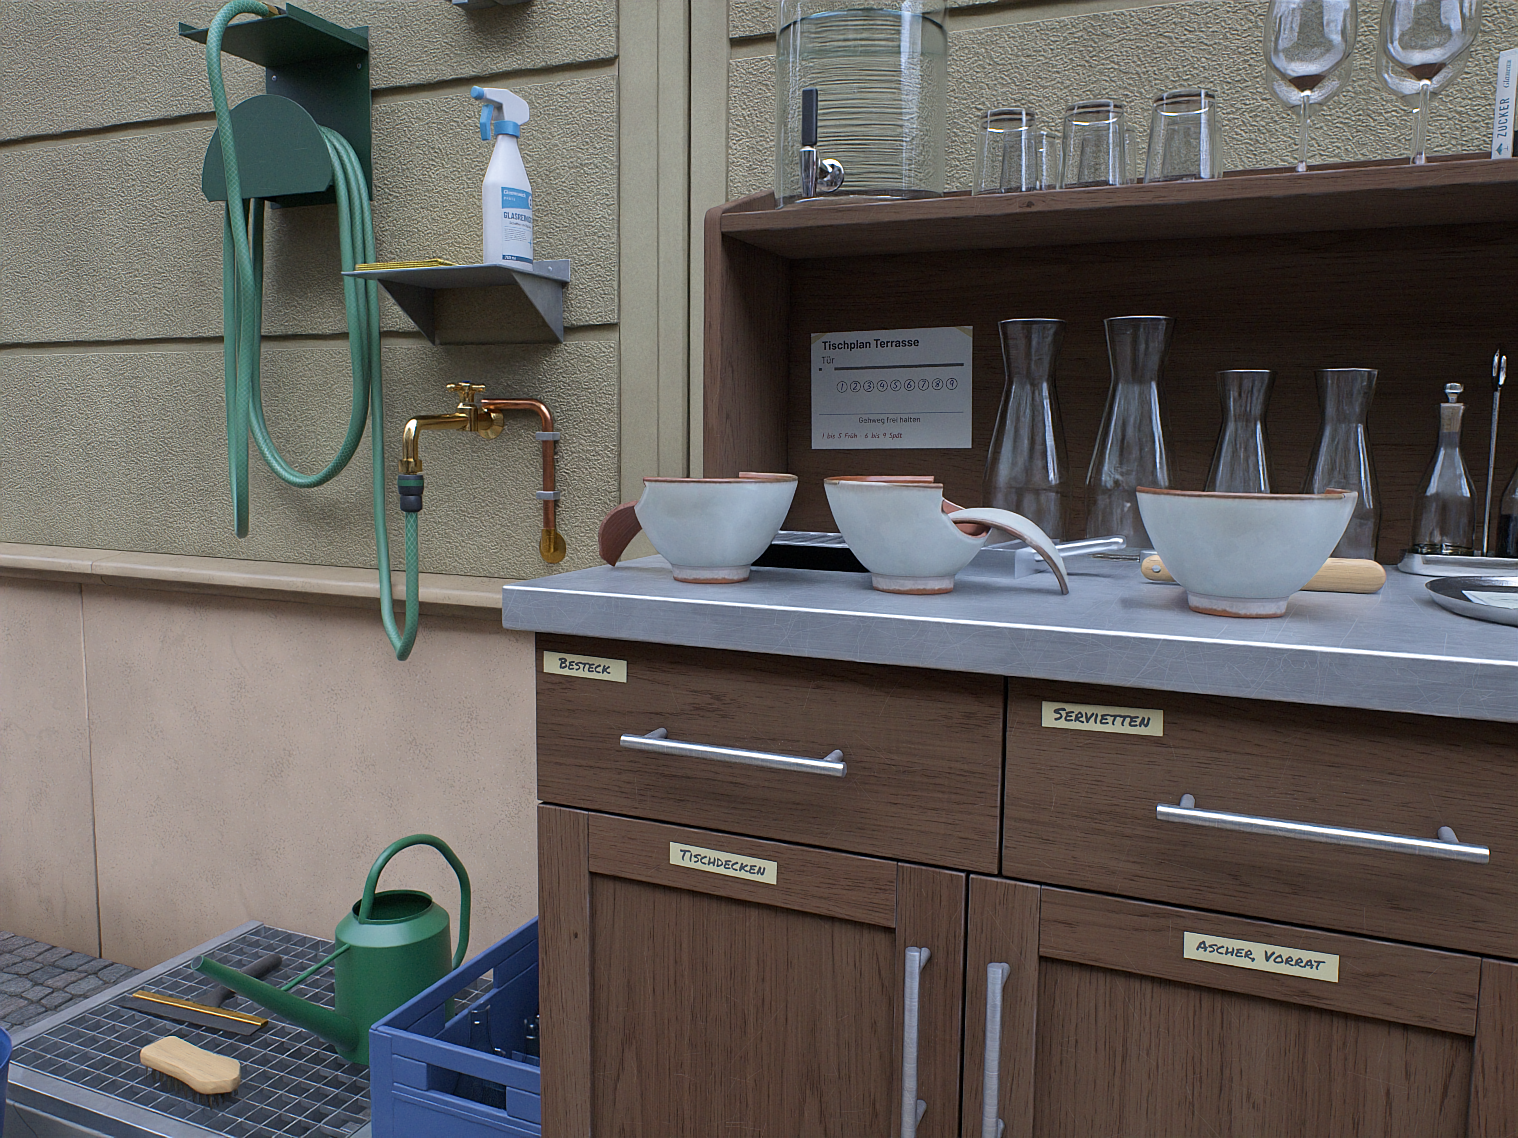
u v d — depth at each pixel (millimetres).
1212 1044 832
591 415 1717
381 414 1825
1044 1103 887
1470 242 1180
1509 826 739
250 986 1452
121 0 2015
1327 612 900
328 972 1875
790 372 1489
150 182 2029
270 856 2034
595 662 1002
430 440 1840
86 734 2197
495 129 1613
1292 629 820
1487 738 739
